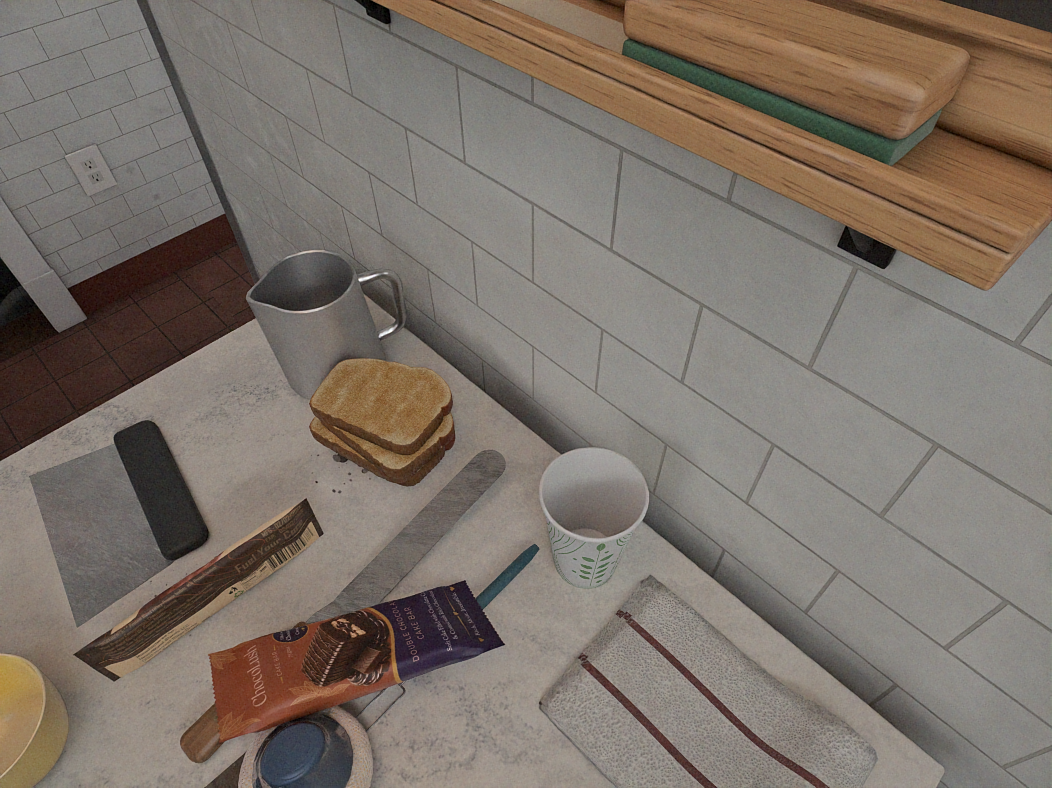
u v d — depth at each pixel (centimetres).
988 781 48.8
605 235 46.4
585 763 48.6
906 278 32.3
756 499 50.4
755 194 35.9
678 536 61.9
